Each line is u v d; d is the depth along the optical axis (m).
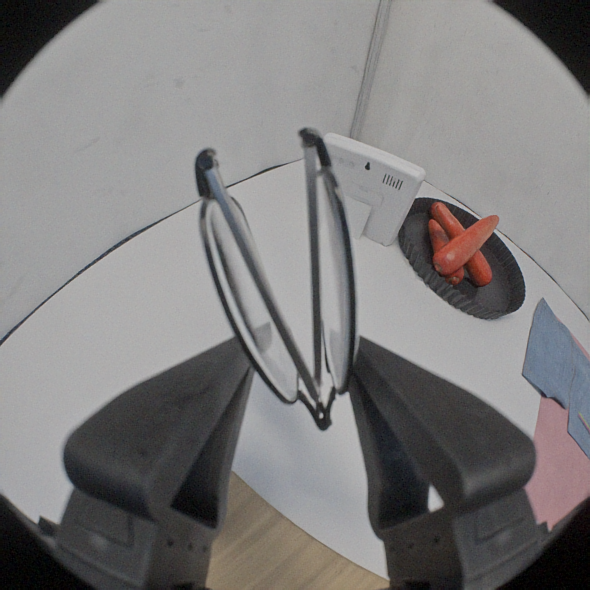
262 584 0.110
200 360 0.061
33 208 0.173
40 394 0.175
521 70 0.210
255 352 0.065
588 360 0.276
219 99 0.286
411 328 0.286
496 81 0.269
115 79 0.158
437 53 0.310
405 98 0.444
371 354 0.070
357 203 0.329
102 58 0.126
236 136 0.359
